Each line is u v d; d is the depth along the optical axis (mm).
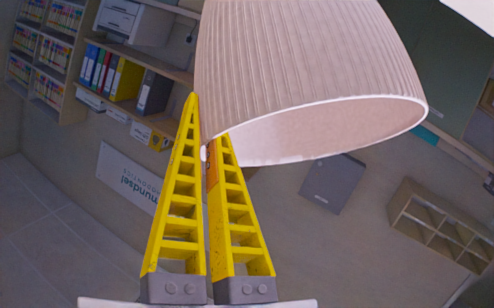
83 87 2078
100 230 2745
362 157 1852
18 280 1792
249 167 1970
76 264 2255
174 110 2196
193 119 160
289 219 2128
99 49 1963
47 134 2789
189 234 134
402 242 1896
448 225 1674
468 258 1636
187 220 127
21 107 2841
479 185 1612
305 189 1931
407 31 1170
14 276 1798
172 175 135
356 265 2053
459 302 3170
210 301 2563
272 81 135
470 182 1633
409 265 1917
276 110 132
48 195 2781
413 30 1159
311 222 2080
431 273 1872
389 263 1965
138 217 2600
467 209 1679
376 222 1926
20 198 2523
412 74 147
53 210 2644
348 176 1818
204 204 2301
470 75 1113
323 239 2084
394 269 1963
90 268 2297
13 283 1741
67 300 1905
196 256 123
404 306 2006
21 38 2203
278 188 2094
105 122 2451
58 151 2782
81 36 1967
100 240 2633
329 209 1913
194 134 154
